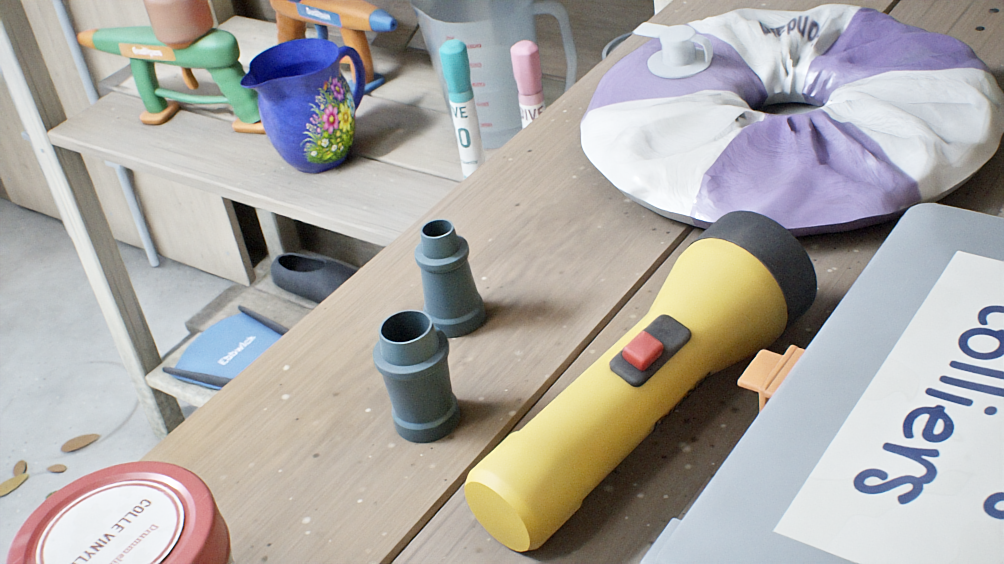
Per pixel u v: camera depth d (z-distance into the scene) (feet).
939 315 1.513
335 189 4.447
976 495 1.290
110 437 6.221
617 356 1.602
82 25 6.438
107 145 4.941
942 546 1.245
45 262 7.559
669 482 1.611
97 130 5.052
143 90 4.975
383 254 2.099
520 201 2.168
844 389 1.439
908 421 1.384
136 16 6.124
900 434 1.370
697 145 2.067
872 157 1.936
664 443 1.666
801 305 1.727
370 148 4.639
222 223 6.739
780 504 1.318
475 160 4.006
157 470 1.448
